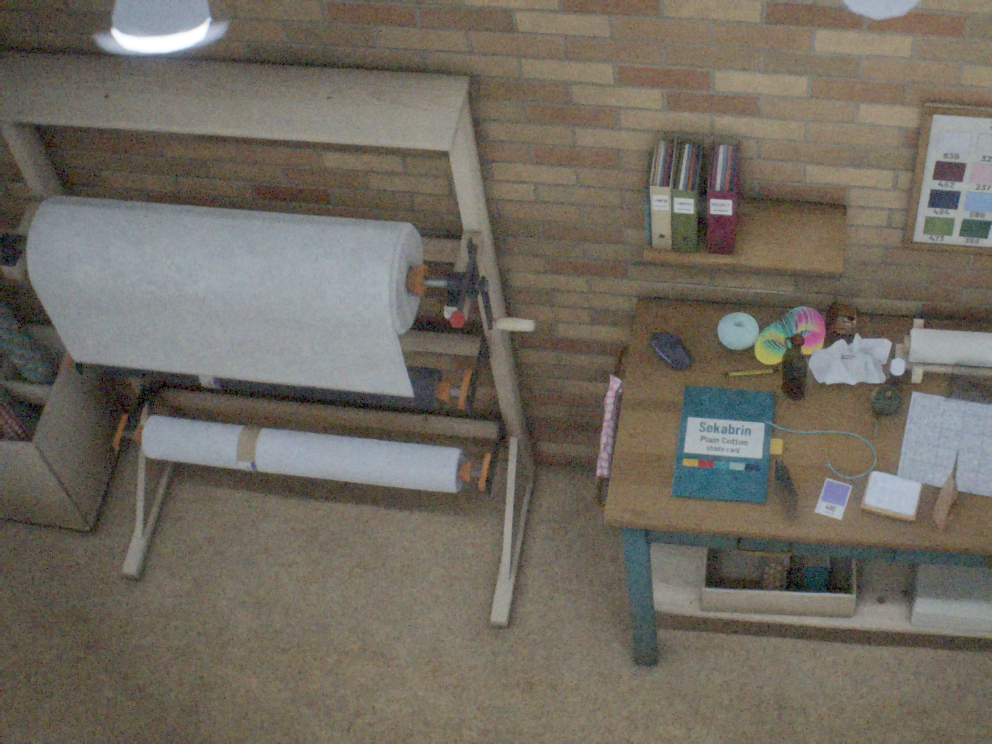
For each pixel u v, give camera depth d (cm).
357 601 415.3
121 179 359.0
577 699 397.4
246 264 322.2
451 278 330.0
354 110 310.5
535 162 339.2
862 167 330.0
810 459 342.6
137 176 357.4
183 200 363.0
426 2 304.0
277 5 308.3
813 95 314.3
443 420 422.7
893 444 345.0
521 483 426.6
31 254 325.6
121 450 445.9
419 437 439.8
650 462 342.2
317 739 388.6
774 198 340.9
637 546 348.0
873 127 319.9
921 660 404.2
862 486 338.0
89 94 314.3
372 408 429.9
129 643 404.9
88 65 320.1
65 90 315.2
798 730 391.6
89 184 361.9
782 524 332.0
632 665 403.9
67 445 406.6
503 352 383.6
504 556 415.1
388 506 435.1
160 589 416.2
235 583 418.1
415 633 409.4
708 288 369.3
